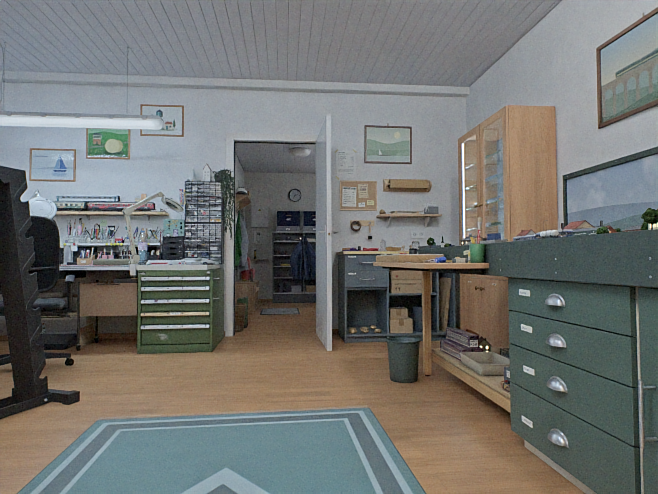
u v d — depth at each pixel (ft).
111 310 12.708
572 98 10.139
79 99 14.755
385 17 11.199
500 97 13.509
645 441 3.639
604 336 4.250
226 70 14.272
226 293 14.951
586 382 4.503
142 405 7.816
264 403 7.897
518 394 5.810
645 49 8.063
